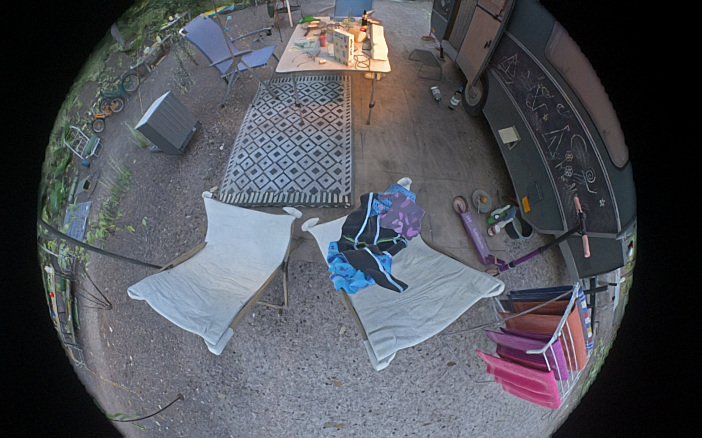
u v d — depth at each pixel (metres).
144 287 0.653
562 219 0.822
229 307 0.781
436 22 1.903
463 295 0.690
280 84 2.109
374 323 0.698
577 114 0.538
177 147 1.636
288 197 1.635
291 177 1.695
